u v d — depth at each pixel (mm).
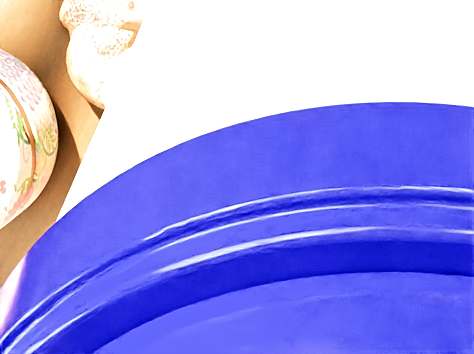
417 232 78
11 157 500
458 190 80
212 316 81
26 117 518
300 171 85
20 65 539
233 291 83
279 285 81
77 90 557
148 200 91
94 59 520
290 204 83
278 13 121
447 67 104
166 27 141
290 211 83
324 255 80
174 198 89
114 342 86
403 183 81
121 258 87
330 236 80
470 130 87
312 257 80
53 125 540
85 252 91
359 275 80
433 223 79
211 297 84
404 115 89
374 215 80
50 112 539
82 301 87
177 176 92
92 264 88
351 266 80
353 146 86
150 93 122
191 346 80
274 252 81
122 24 512
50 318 90
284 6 123
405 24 113
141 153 108
